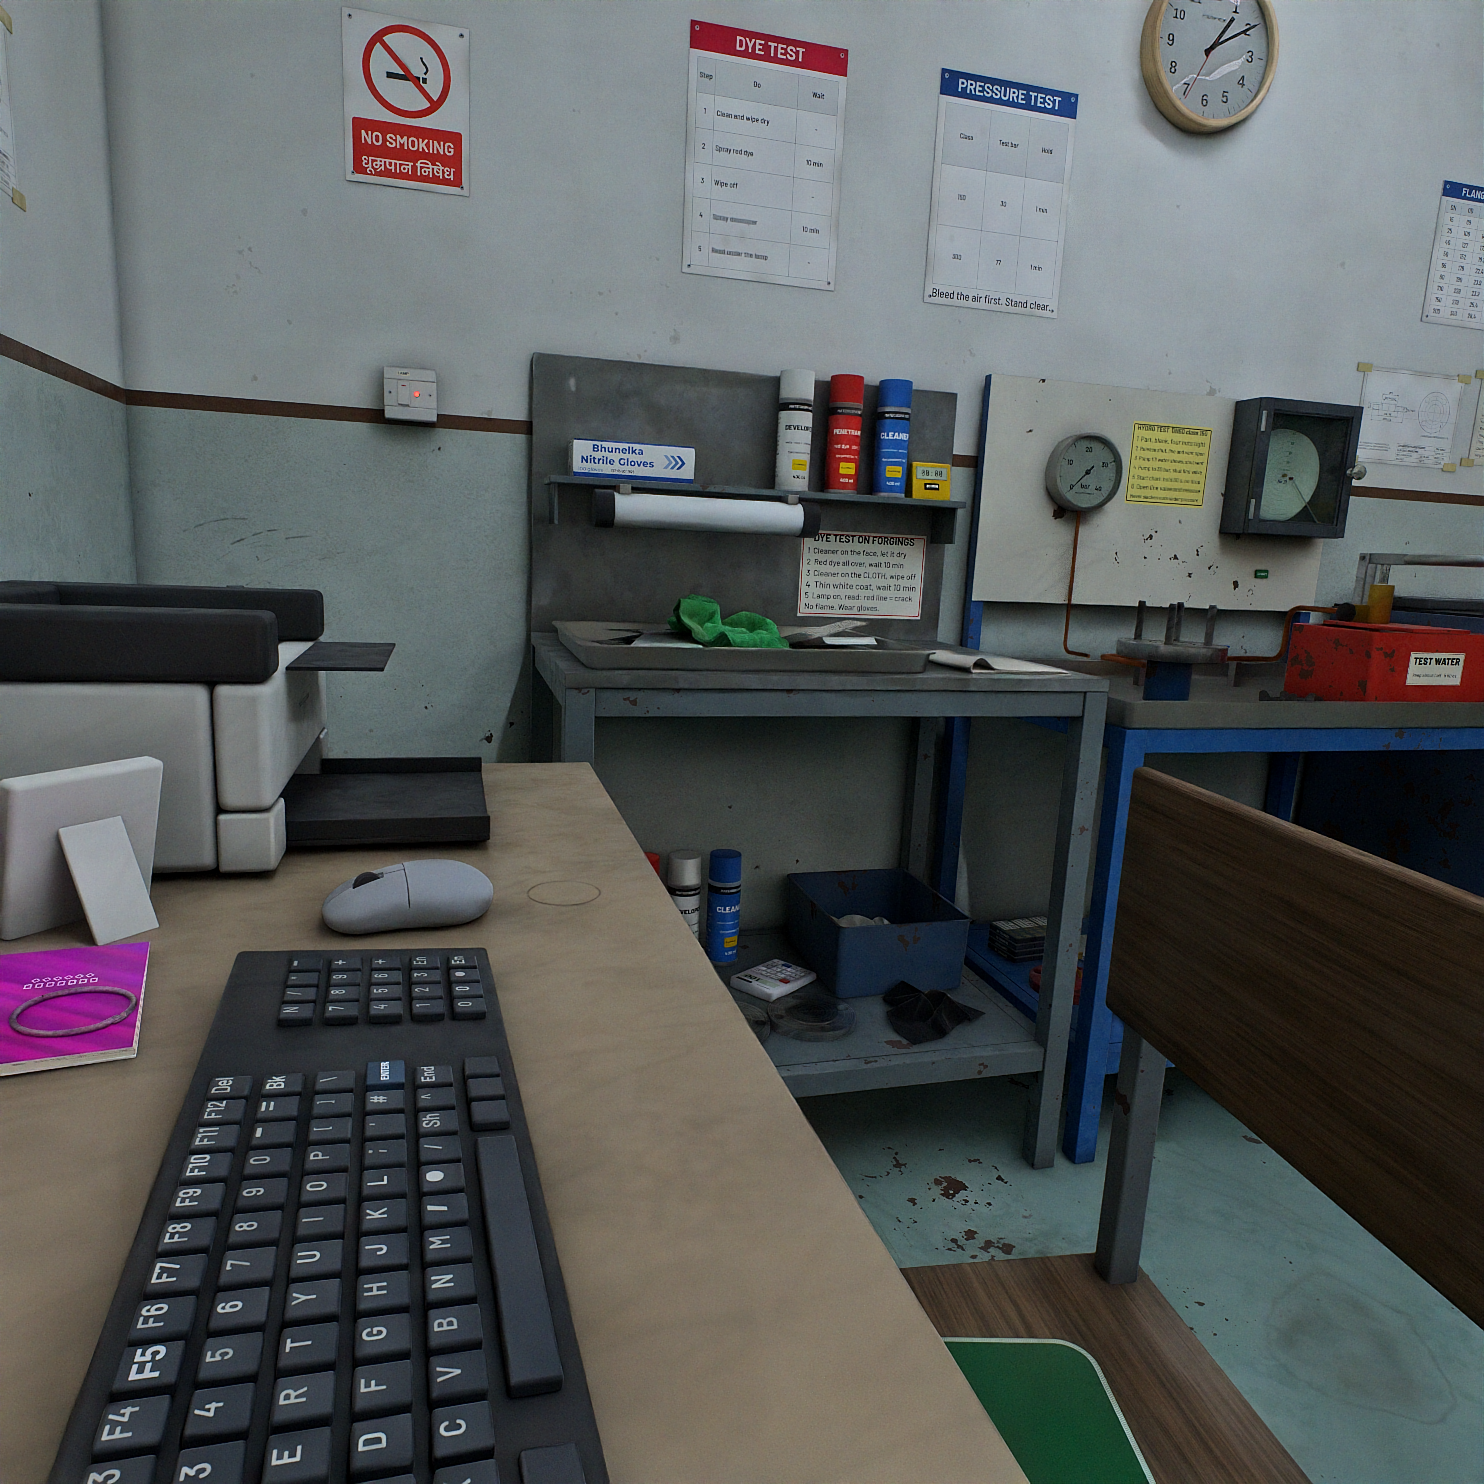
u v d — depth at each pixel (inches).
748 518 69.50
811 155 74.36
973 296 79.75
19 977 22.32
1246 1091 24.18
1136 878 28.90
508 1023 21.96
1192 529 87.20
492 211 69.45
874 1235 15.69
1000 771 88.78
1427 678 73.65
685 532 76.26
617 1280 14.47
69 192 56.19
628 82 70.21
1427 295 91.21
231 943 25.46
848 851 86.24
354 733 73.54
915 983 73.35
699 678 54.75
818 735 83.45
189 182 64.43
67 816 25.12
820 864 85.76
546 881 31.17
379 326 68.92
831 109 74.12
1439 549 97.24
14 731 27.58
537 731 75.00
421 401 69.09
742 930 84.04
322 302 67.73
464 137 68.04
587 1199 16.22
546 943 26.40
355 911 25.96
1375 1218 20.34
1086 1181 66.53
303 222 66.55
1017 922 84.84
